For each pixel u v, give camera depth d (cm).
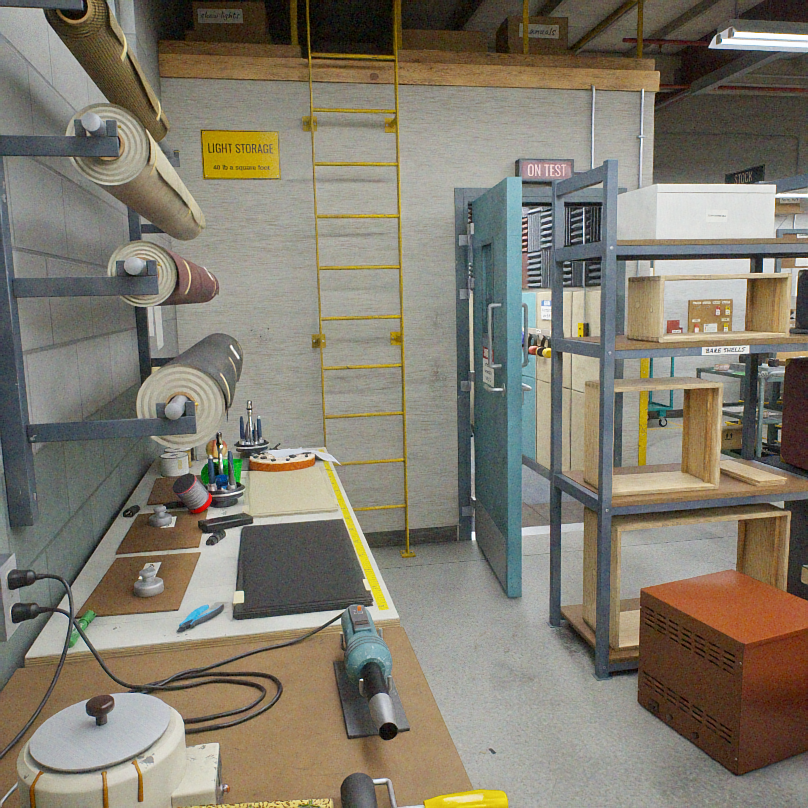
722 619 240.0
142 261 130.7
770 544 314.6
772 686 231.1
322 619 142.6
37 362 153.8
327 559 170.5
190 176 398.9
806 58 728.0
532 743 250.2
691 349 277.9
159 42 386.9
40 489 151.4
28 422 133.5
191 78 392.0
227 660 126.3
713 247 273.7
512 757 242.9
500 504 377.3
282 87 401.3
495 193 362.4
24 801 75.5
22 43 154.9
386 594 153.8
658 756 241.6
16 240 144.5
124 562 175.0
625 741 250.0
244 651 130.4
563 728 258.3
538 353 574.4
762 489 292.9
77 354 187.1
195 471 268.7
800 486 295.9
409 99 414.9
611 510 280.7
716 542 443.5
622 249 267.0
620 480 304.9
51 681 121.6
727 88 680.0
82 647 133.4
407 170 420.3
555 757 242.3
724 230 276.6
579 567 408.7
